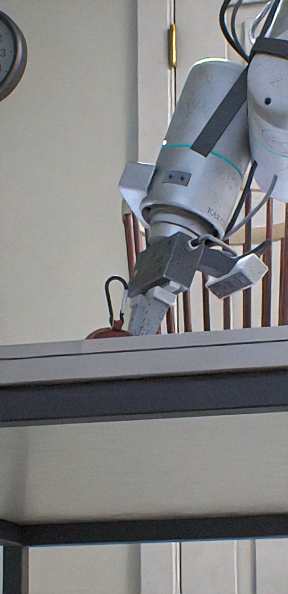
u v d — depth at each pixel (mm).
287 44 1804
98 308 3585
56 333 3600
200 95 1930
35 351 1498
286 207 2035
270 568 3371
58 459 1929
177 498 2269
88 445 1833
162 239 1899
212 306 3517
